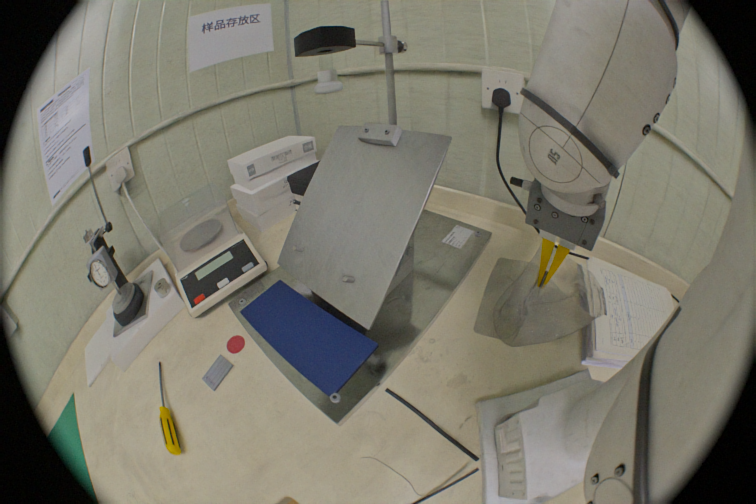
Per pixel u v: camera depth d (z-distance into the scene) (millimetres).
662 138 180
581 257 427
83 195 202
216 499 94
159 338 309
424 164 287
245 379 279
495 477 144
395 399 264
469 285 410
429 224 513
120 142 280
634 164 273
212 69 434
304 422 236
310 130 771
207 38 353
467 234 477
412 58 456
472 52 376
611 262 397
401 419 241
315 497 146
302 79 635
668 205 229
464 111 473
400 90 525
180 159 479
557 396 156
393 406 256
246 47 481
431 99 498
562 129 94
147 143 365
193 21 269
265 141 707
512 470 124
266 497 130
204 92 454
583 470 71
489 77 368
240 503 106
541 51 77
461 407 244
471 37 353
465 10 312
